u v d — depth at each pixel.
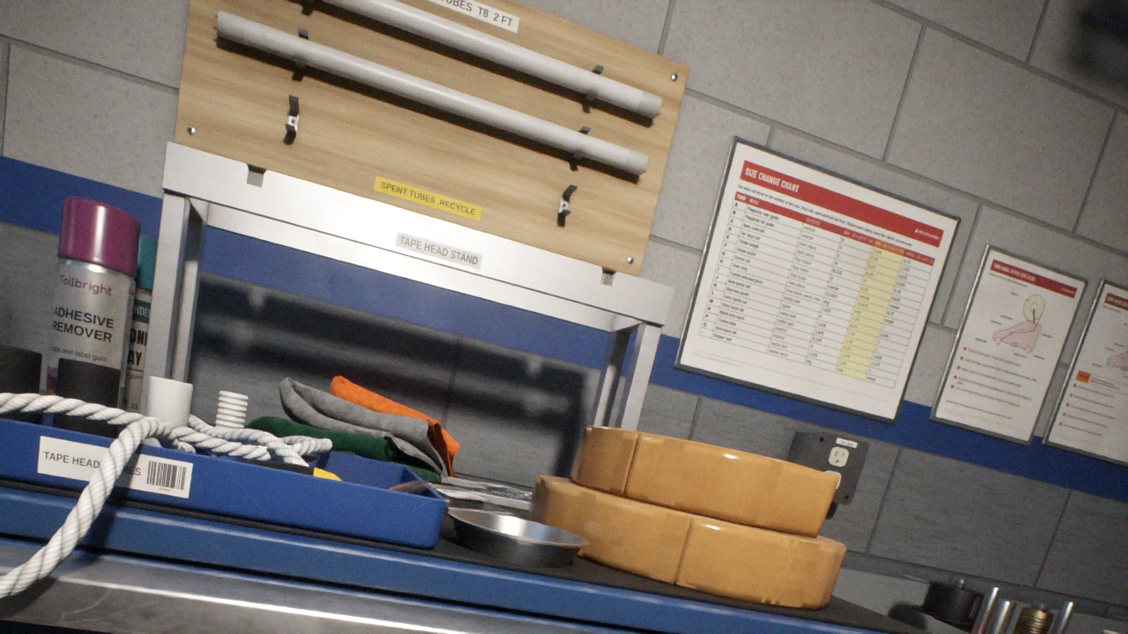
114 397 0.468
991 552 1.183
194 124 0.791
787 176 0.952
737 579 0.405
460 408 0.941
